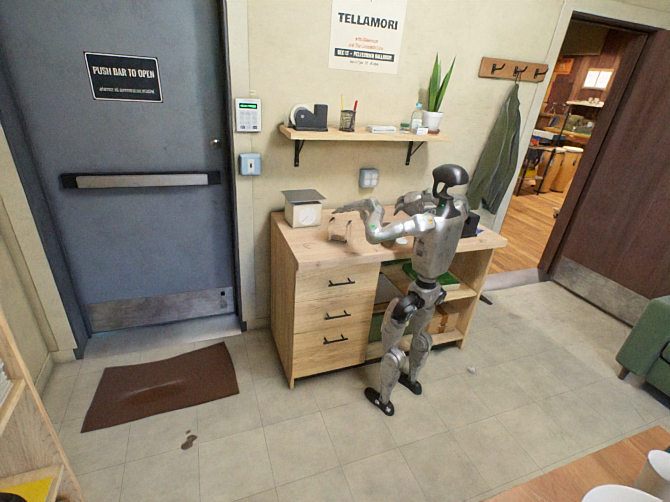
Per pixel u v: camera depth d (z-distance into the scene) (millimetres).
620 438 1864
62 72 1568
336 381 2053
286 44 1669
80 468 1519
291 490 1507
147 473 1522
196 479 1516
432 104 1922
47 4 1453
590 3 2125
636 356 2103
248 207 1970
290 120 1733
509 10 1975
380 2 1725
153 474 1520
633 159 2612
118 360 2063
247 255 2106
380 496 1514
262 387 1973
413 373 1992
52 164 1712
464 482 1595
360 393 1990
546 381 2184
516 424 1890
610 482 884
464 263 2255
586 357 2411
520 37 2075
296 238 1738
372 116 1983
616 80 2723
